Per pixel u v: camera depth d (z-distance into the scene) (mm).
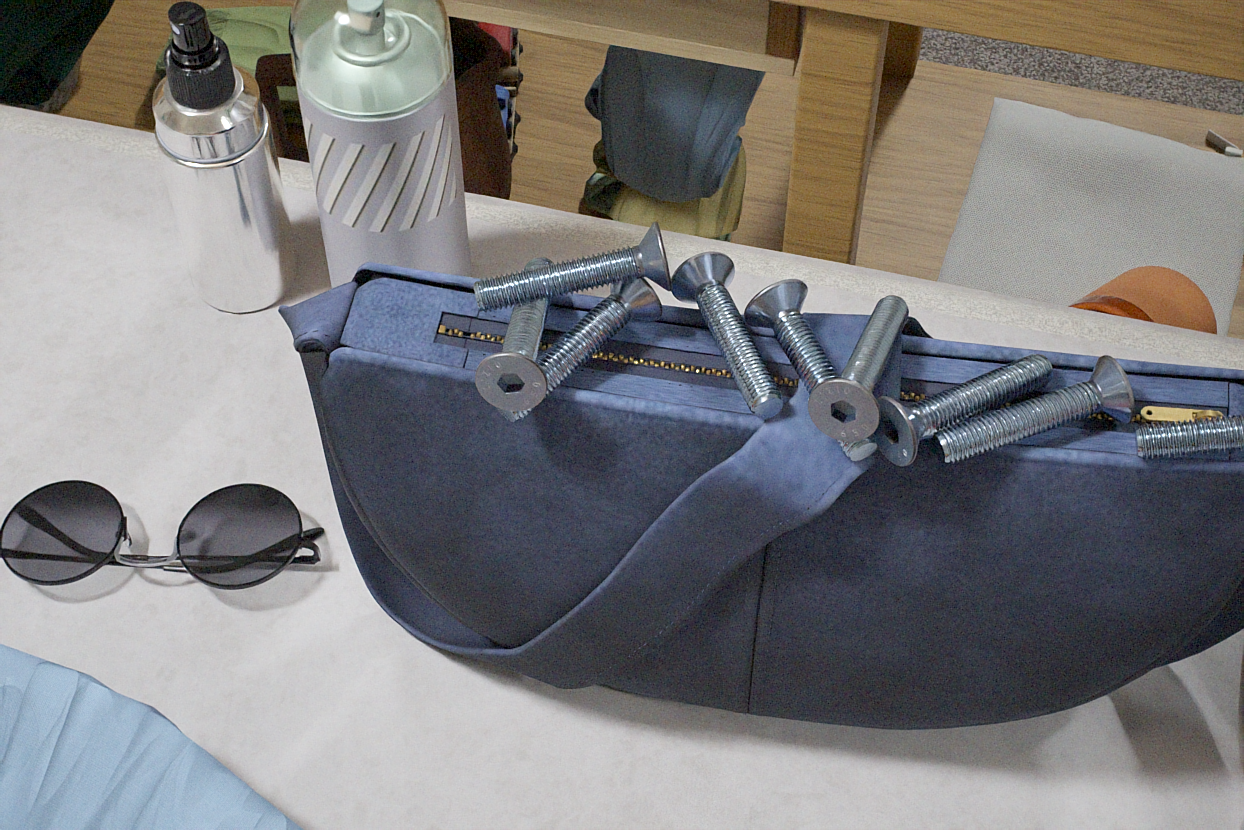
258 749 827
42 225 996
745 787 818
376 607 867
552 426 699
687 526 710
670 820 809
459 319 715
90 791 781
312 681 846
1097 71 1888
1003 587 711
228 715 837
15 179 1013
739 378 681
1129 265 1428
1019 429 669
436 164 858
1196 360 950
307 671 849
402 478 728
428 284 729
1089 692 758
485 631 792
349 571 878
